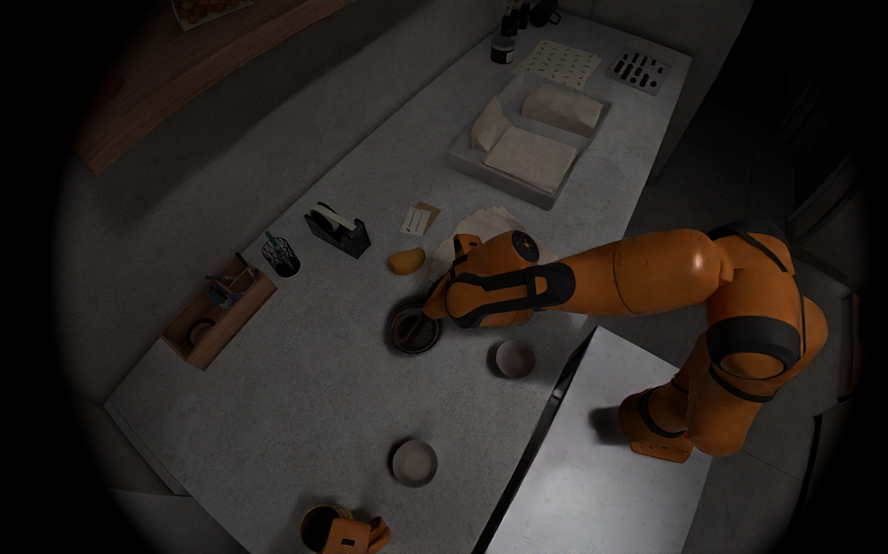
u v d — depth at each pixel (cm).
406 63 133.9
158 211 78.0
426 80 151.1
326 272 104.5
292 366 90.2
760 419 171.6
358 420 84.2
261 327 95.3
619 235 113.9
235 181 94.1
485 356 92.9
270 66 86.4
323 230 103.1
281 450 80.0
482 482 78.2
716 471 159.4
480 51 169.0
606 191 123.5
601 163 130.6
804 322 38.8
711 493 154.3
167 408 83.1
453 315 62.6
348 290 101.7
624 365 102.4
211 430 81.3
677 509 83.1
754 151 281.5
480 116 126.0
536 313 99.5
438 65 153.2
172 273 88.7
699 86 189.3
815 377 182.5
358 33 106.2
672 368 102.0
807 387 179.6
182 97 43.4
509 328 97.0
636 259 44.3
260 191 103.5
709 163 269.6
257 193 102.8
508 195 121.3
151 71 42.7
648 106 150.9
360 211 116.3
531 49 171.7
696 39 172.2
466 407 86.4
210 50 44.6
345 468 78.8
